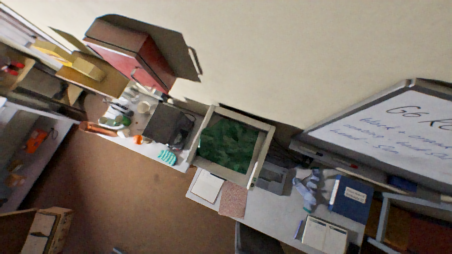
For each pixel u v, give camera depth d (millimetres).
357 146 613
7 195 1866
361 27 234
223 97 705
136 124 1239
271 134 736
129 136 1219
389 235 1525
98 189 2010
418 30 211
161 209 1902
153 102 1276
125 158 2085
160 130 882
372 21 222
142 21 420
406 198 942
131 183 2001
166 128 883
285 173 1185
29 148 1901
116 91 814
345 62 299
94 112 2281
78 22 568
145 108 1246
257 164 708
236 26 319
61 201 2004
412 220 1705
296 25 269
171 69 628
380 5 202
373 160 687
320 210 1125
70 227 1921
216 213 1851
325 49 290
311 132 661
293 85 428
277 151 1211
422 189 746
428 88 268
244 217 1146
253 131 789
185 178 1971
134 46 452
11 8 687
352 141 588
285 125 734
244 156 754
